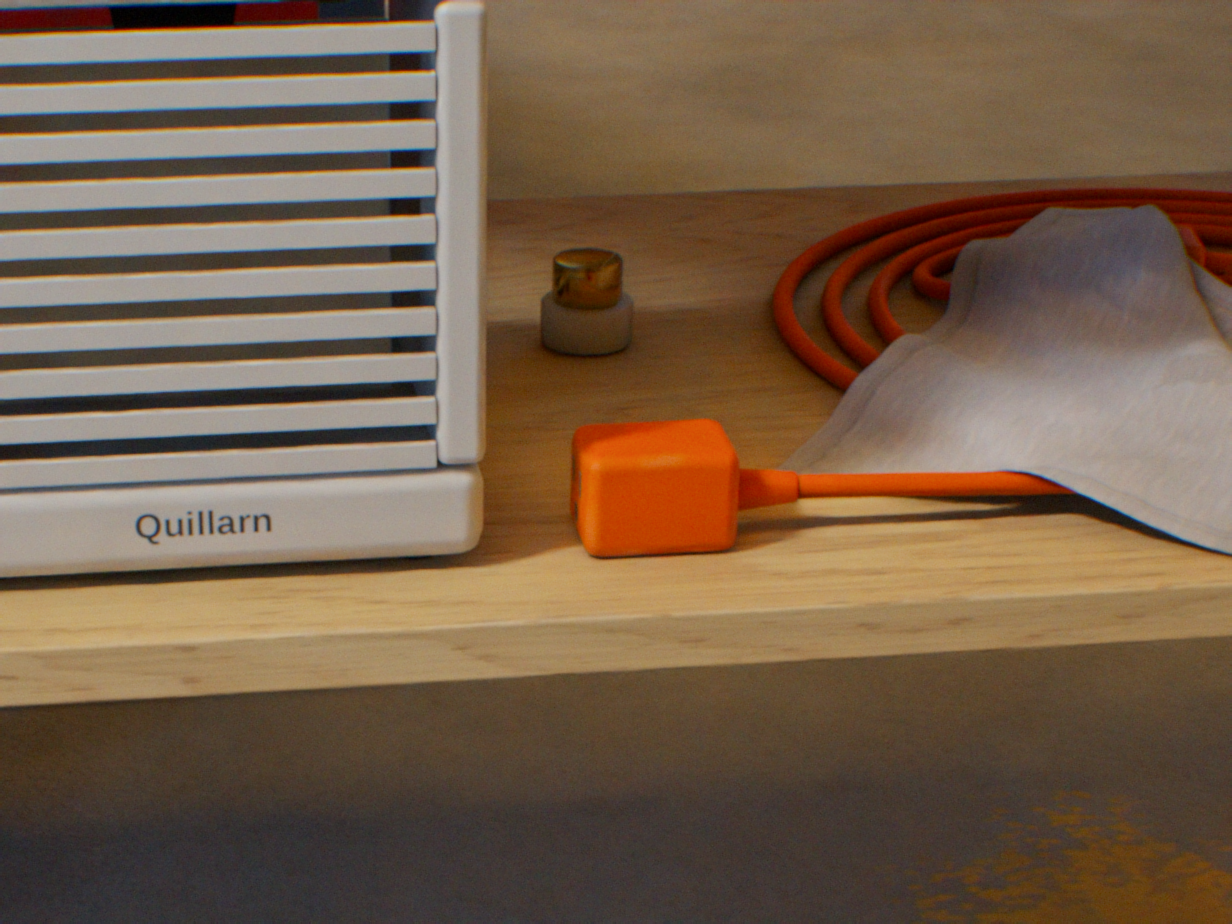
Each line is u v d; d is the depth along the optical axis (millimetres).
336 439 879
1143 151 2360
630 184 2278
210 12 872
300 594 861
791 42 2691
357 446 853
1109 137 2397
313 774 1390
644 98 2512
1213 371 972
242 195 814
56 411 901
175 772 1393
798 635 858
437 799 1368
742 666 1496
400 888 1293
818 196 1226
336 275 828
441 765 1399
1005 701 1459
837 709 1452
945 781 1383
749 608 852
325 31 796
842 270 1112
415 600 857
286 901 1283
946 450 957
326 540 863
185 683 840
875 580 869
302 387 872
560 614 848
